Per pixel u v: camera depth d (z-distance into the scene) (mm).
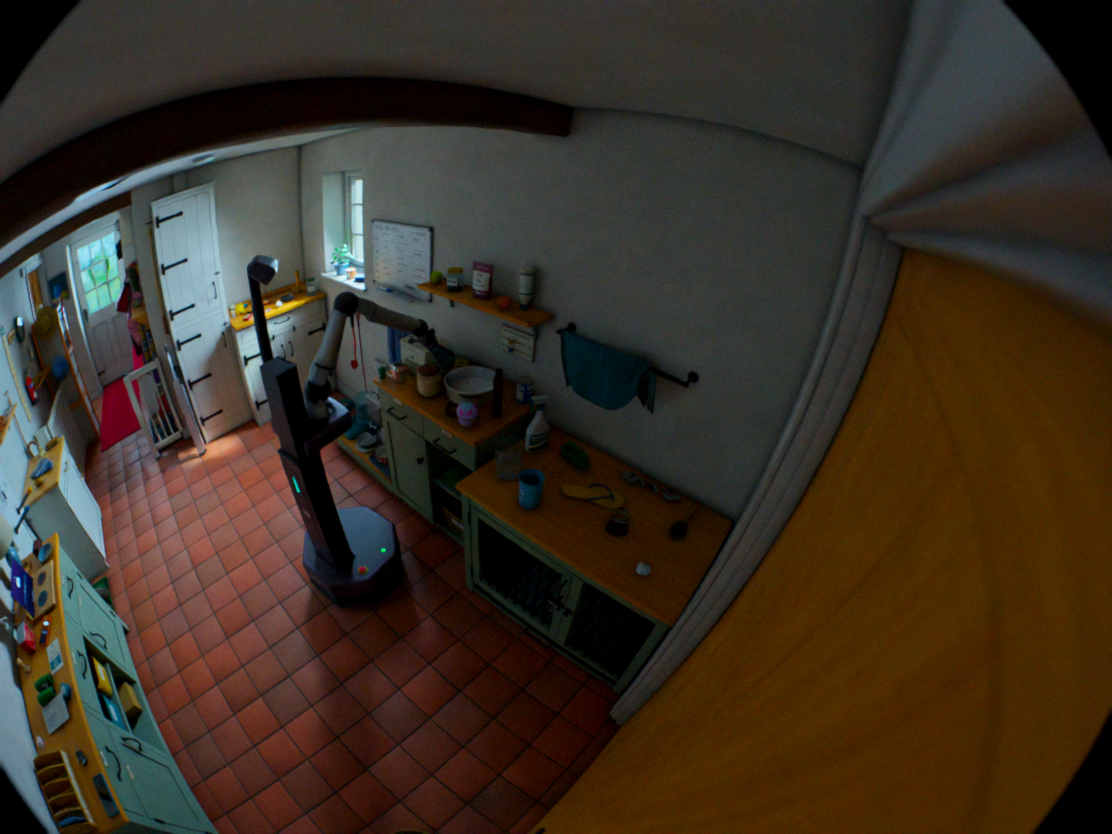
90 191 345
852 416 526
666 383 1602
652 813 288
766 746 202
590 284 1616
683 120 1076
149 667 1267
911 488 205
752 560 833
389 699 1583
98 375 3116
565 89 926
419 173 1885
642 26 361
